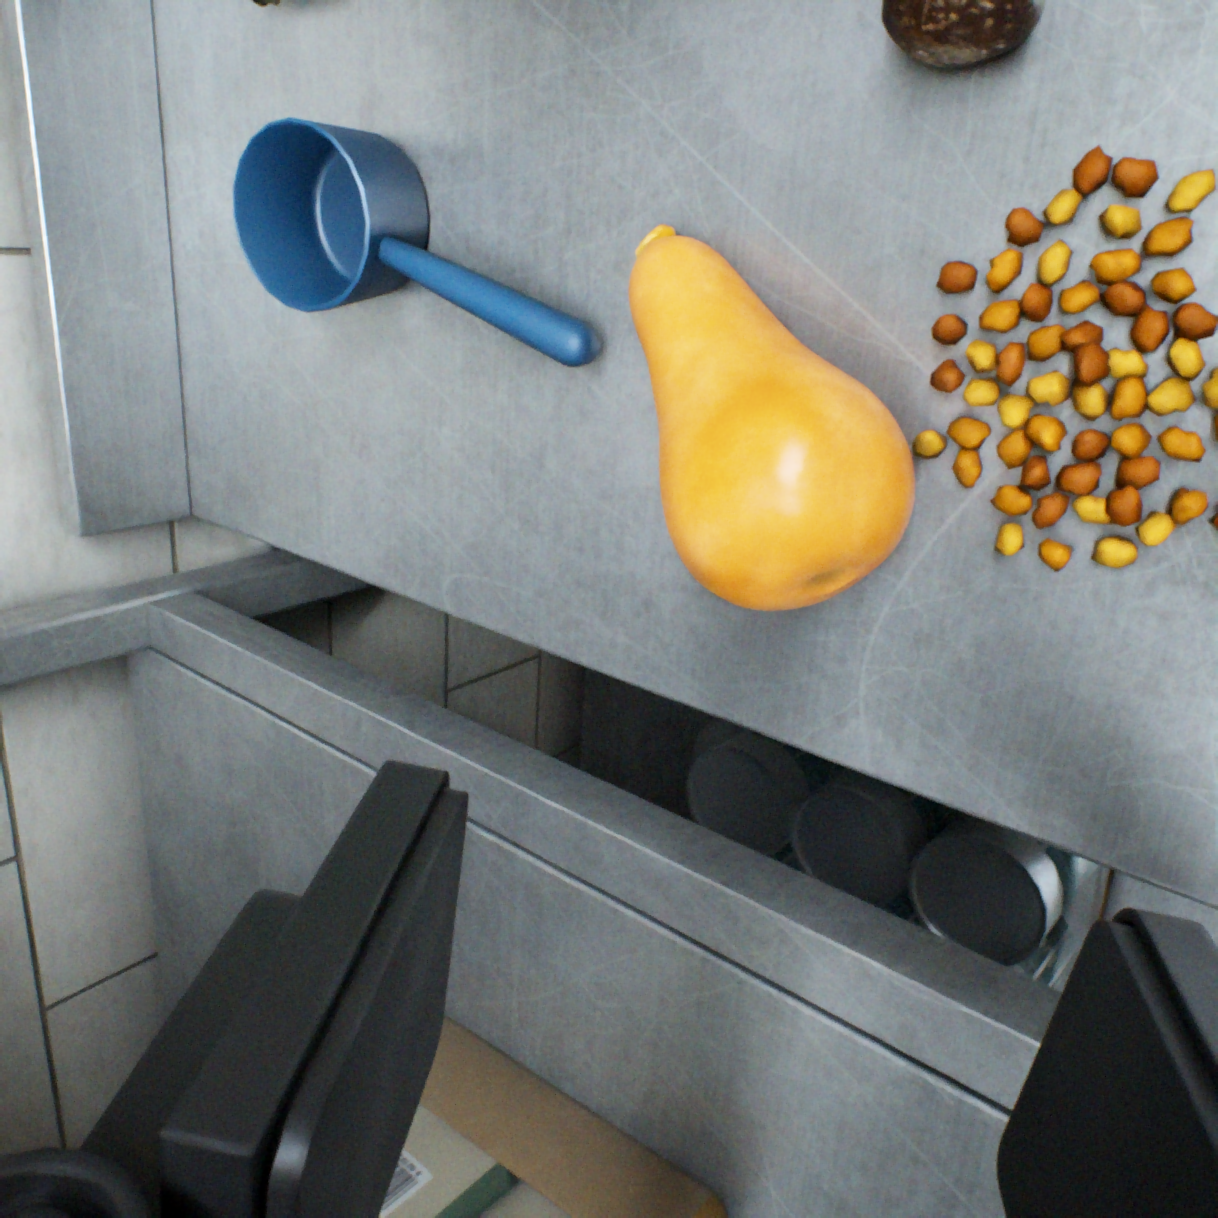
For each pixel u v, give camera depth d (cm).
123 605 52.3
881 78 28.0
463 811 8.9
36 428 50.7
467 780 39.9
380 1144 7.9
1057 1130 8.6
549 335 34.5
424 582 45.0
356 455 45.9
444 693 77.6
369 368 44.0
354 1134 6.9
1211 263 24.3
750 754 64.7
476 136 37.4
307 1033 6.1
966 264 27.2
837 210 29.6
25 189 46.8
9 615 49.9
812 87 29.3
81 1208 5.5
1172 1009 7.6
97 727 57.3
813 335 31.0
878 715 32.5
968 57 25.2
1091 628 27.9
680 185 32.6
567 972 38.7
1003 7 23.3
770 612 34.2
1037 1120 9.0
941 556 30.0
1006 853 55.4
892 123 28.1
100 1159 5.5
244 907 8.2
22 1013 58.4
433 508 43.5
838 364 30.7
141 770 57.9
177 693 53.1
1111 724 28.1
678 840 35.3
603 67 33.4
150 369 52.1
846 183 29.3
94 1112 63.8
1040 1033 27.7
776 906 32.2
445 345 40.8
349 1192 7.1
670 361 29.1
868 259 29.4
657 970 35.6
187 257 50.6
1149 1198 7.1
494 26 35.8
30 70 44.7
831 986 31.1
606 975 37.3
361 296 39.2
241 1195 5.5
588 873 36.8
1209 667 26.3
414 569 45.2
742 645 35.2
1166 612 26.6
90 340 49.5
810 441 25.6
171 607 52.5
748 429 26.1
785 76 29.7
